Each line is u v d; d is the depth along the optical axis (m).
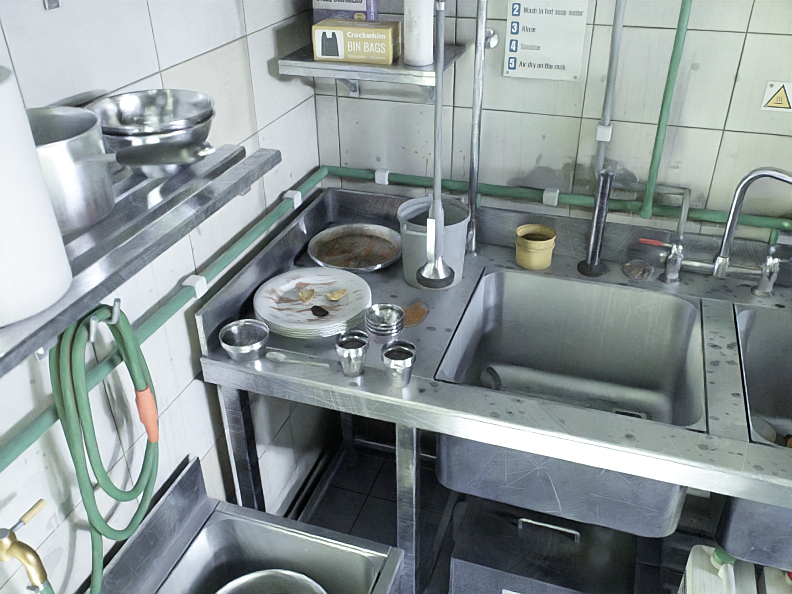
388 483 2.317
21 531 1.078
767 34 1.436
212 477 1.623
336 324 1.450
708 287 1.644
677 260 1.628
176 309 1.304
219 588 1.581
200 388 1.510
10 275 0.650
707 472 1.177
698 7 1.450
